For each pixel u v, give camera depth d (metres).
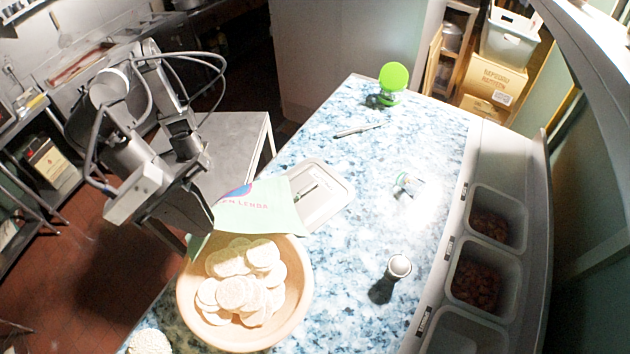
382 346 0.390
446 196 0.570
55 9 1.188
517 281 0.432
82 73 1.242
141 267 1.351
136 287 1.273
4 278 1.201
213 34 2.716
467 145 0.673
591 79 0.150
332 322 0.422
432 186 0.589
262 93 2.338
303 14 0.973
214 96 2.361
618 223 0.305
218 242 0.466
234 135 0.832
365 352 0.386
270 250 0.438
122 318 1.155
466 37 1.347
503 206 0.578
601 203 0.376
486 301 0.462
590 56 0.153
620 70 0.108
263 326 0.383
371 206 0.564
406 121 0.732
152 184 0.250
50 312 1.113
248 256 0.429
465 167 0.624
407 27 0.802
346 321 0.421
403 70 0.693
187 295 0.396
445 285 0.447
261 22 3.209
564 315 0.362
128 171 0.272
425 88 1.330
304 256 0.430
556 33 0.240
